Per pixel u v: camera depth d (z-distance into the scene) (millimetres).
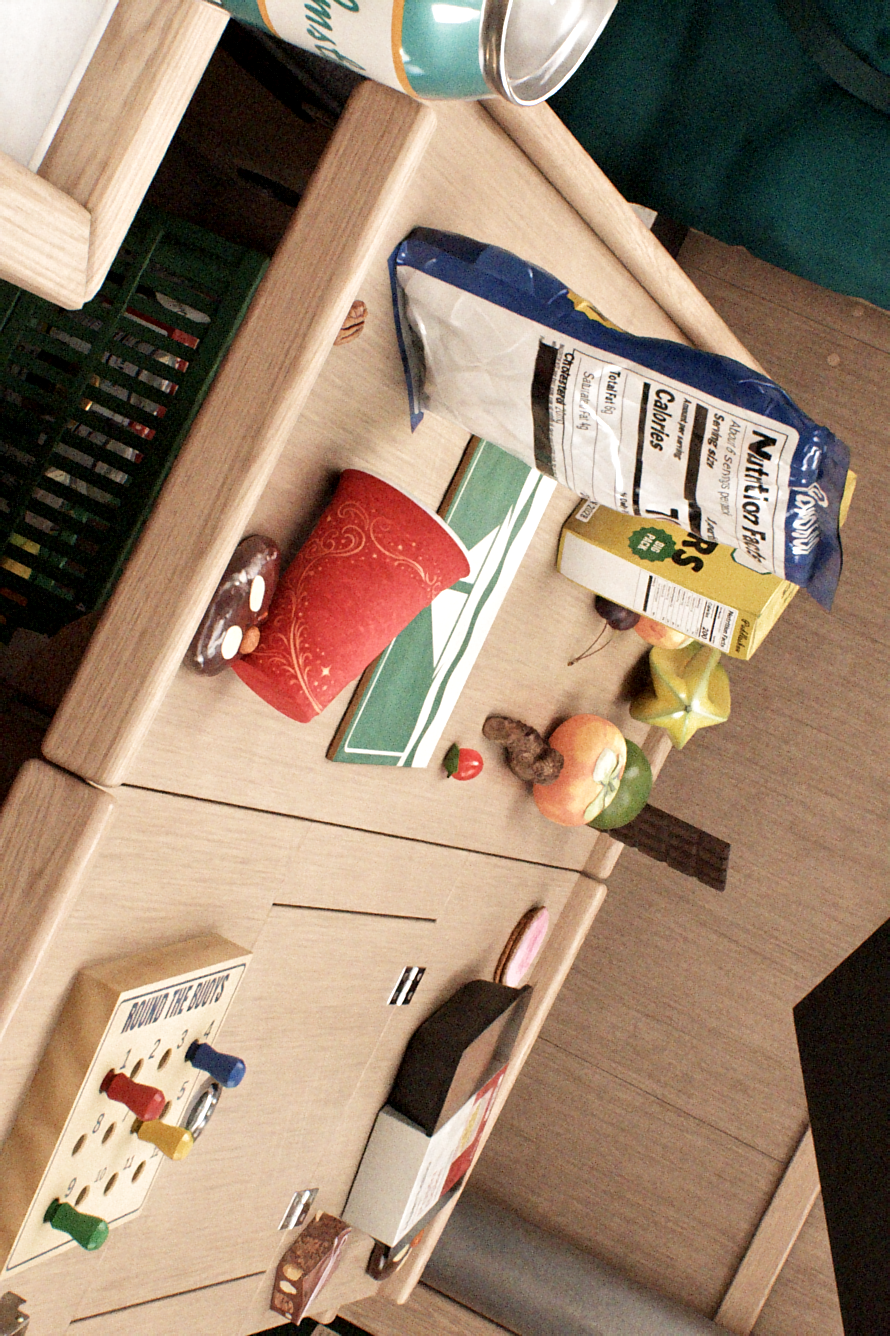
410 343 1583
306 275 1426
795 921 2923
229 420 1429
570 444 1552
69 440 2711
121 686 1430
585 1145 2951
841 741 2928
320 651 1524
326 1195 2198
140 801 1525
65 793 1431
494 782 2112
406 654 1787
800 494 1508
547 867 2363
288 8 532
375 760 1823
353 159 1426
